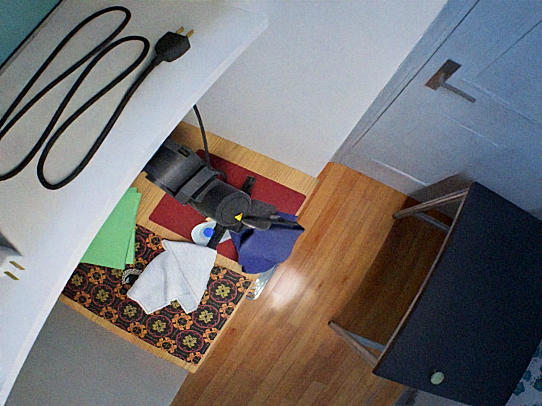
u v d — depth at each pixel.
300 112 0.493
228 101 0.567
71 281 0.700
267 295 1.585
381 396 1.489
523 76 0.608
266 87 0.460
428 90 0.849
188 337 0.690
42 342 0.473
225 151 0.789
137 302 0.700
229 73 0.461
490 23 0.521
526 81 0.616
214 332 0.695
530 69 0.576
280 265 1.620
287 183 0.779
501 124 0.812
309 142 0.594
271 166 0.786
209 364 1.494
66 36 0.279
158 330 0.689
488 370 0.844
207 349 0.687
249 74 0.441
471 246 0.930
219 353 1.509
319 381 1.498
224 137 0.791
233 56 0.295
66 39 0.280
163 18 0.294
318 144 0.585
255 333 1.541
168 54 0.266
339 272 1.626
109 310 0.692
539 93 0.625
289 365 1.512
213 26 0.293
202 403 1.443
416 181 1.500
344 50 0.306
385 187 1.735
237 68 0.437
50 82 0.272
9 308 0.225
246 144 0.771
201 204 0.418
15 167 0.252
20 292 0.229
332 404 1.471
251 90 0.489
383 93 0.952
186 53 0.284
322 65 0.350
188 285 0.679
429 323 0.873
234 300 0.714
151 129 0.265
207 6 0.300
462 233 0.937
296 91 0.435
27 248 0.237
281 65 0.385
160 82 0.275
